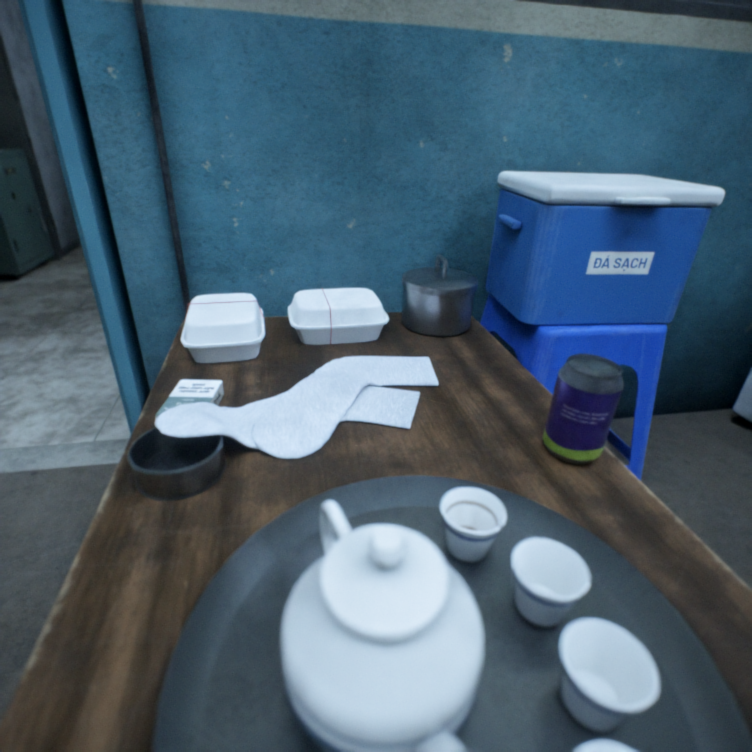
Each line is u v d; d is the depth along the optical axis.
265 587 0.375
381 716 0.230
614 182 0.822
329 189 0.987
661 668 0.329
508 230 0.925
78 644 0.334
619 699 0.303
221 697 0.303
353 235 1.041
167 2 0.798
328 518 0.352
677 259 0.848
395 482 0.466
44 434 1.285
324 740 0.244
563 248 0.812
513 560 0.351
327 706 0.235
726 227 1.212
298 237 1.021
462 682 0.246
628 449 1.091
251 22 0.832
